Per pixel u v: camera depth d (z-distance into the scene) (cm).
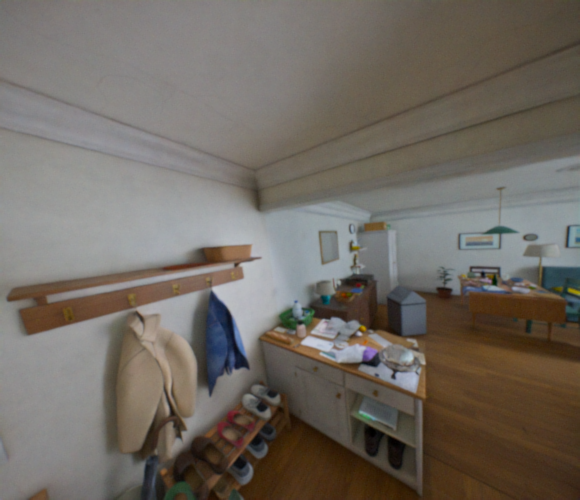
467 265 385.9
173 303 103.1
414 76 63.7
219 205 127.4
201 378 115.2
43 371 67.8
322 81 63.2
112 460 82.1
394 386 96.2
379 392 102.0
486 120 76.0
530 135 71.1
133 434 80.3
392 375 101.2
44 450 67.7
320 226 251.1
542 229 321.4
